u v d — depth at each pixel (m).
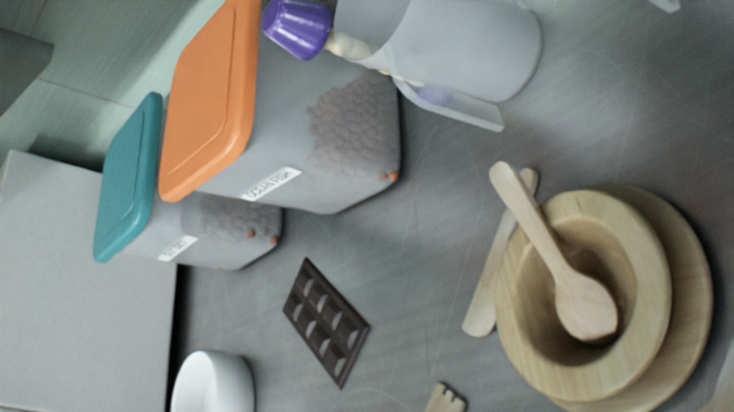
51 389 0.758
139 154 0.682
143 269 0.893
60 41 0.759
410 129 0.578
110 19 0.722
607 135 0.393
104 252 0.697
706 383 0.293
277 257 0.712
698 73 0.349
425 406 0.454
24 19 0.728
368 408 0.507
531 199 0.380
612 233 0.334
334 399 0.548
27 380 0.750
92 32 0.742
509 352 0.367
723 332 0.294
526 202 0.380
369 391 0.513
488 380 0.414
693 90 0.349
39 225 0.855
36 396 0.746
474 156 0.496
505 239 0.433
